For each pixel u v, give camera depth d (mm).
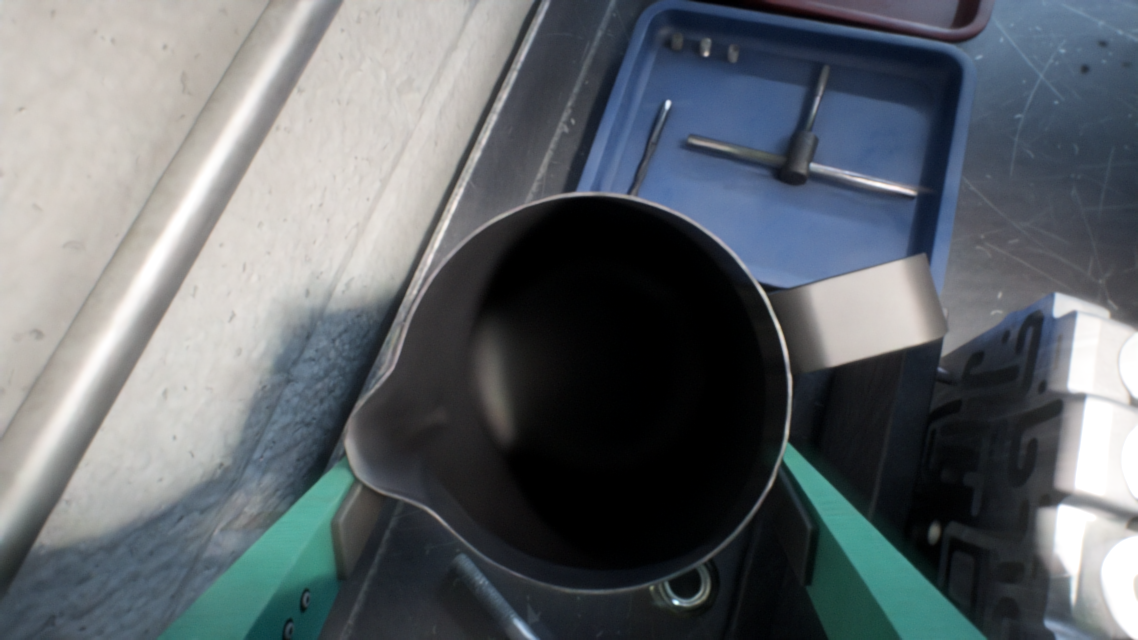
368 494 132
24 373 162
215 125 176
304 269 258
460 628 359
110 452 195
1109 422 168
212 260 210
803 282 378
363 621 367
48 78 147
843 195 413
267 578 98
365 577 370
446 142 341
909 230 399
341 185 265
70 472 160
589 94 468
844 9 438
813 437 355
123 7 158
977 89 430
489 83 369
